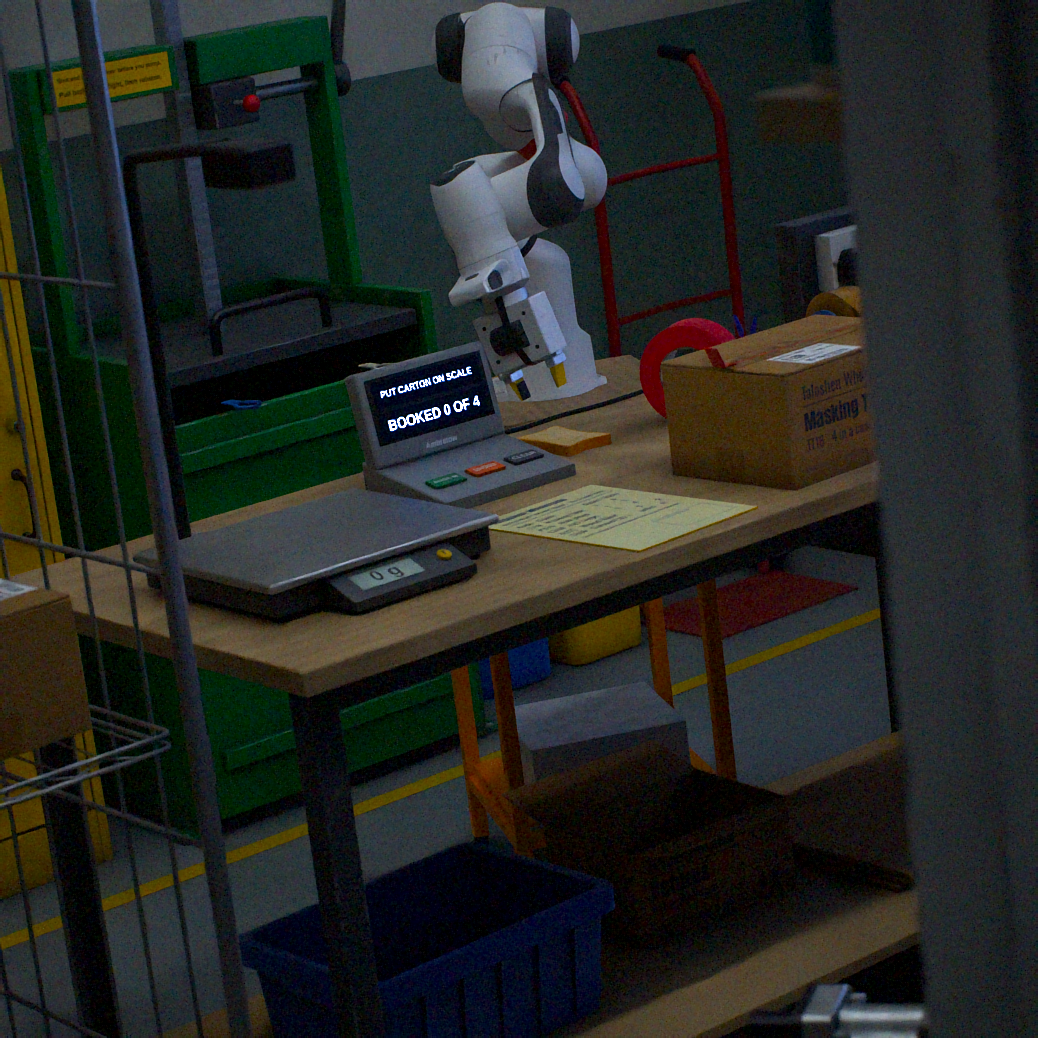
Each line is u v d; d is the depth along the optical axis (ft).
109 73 17.586
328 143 18.723
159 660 17.750
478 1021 12.470
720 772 16.142
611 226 21.409
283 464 17.794
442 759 18.732
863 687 19.098
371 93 19.979
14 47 18.292
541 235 21.021
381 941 13.201
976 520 4.568
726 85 21.935
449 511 12.200
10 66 18.290
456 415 13.449
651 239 21.658
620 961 13.441
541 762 16.099
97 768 17.552
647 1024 12.750
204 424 17.416
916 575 4.699
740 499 12.515
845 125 4.576
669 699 17.207
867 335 4.652
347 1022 11.364
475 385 13.526
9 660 10.370
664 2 21.474
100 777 17.573
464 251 13.677
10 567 17.036
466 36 14.517
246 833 17.852
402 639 11.132
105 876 17.432
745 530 12.152
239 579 11.574
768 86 22.194
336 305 18.836
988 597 4.533
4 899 17.266
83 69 9.908
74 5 9.856
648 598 12.044
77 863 12.875
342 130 18.704
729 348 13.059
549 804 14.111
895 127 4.497
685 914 13.663
